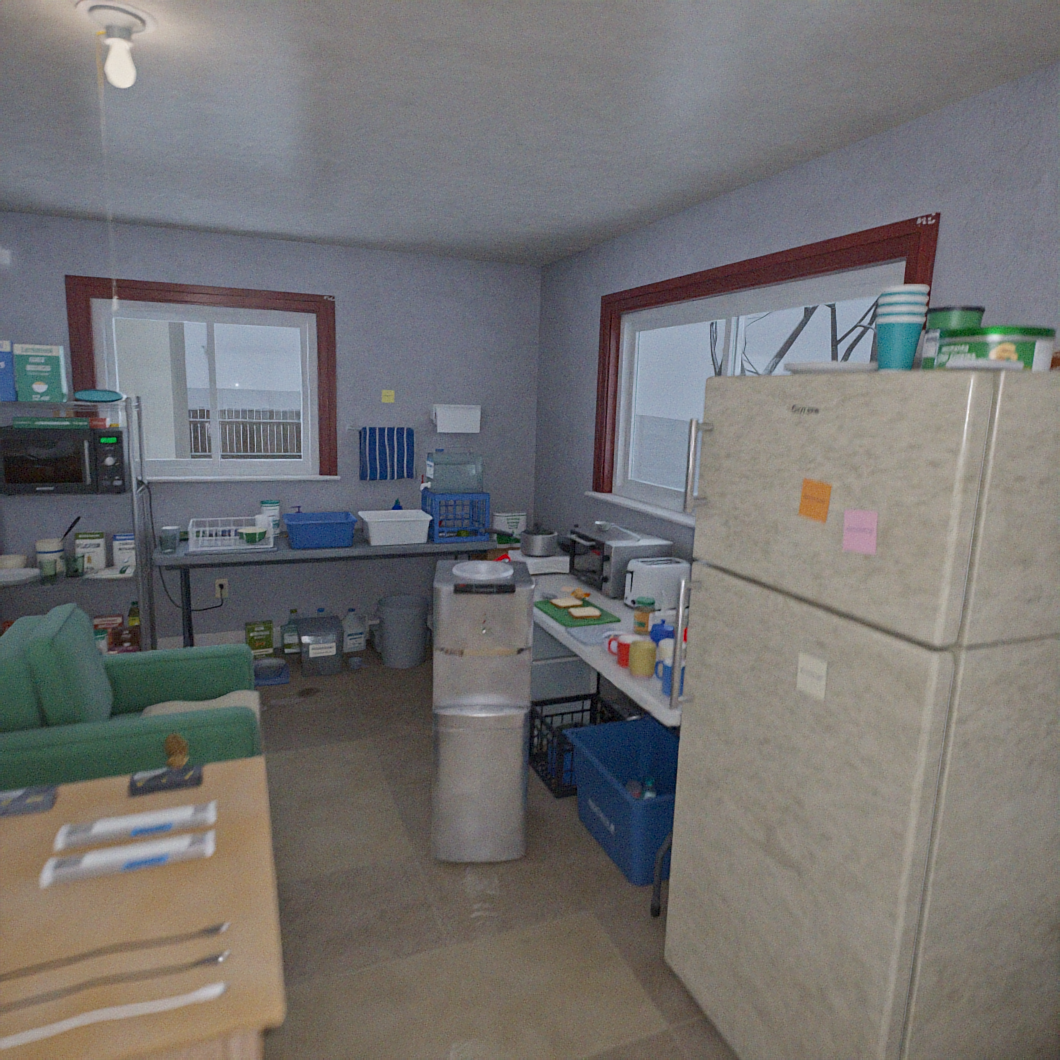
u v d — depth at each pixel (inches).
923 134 82.98
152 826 46.85
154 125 93.87
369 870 96.35
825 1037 57.75
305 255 165.75
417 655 168.39
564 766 118.36
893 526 49.96
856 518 52.86
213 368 165.09
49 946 37.33
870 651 52.19
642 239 140.36
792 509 59.05
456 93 80.90
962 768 50.21
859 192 91.70
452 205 128.89
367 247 168.82
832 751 55.95
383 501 182.20
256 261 162.28
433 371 181.12
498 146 97.66
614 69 73.79
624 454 157.49
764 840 63.77
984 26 63.29
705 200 120.57
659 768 110.76
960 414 45.03
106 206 137.64
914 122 84.01
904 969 51.76
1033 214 71.96
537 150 98.75
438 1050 70.25
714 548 68.99
